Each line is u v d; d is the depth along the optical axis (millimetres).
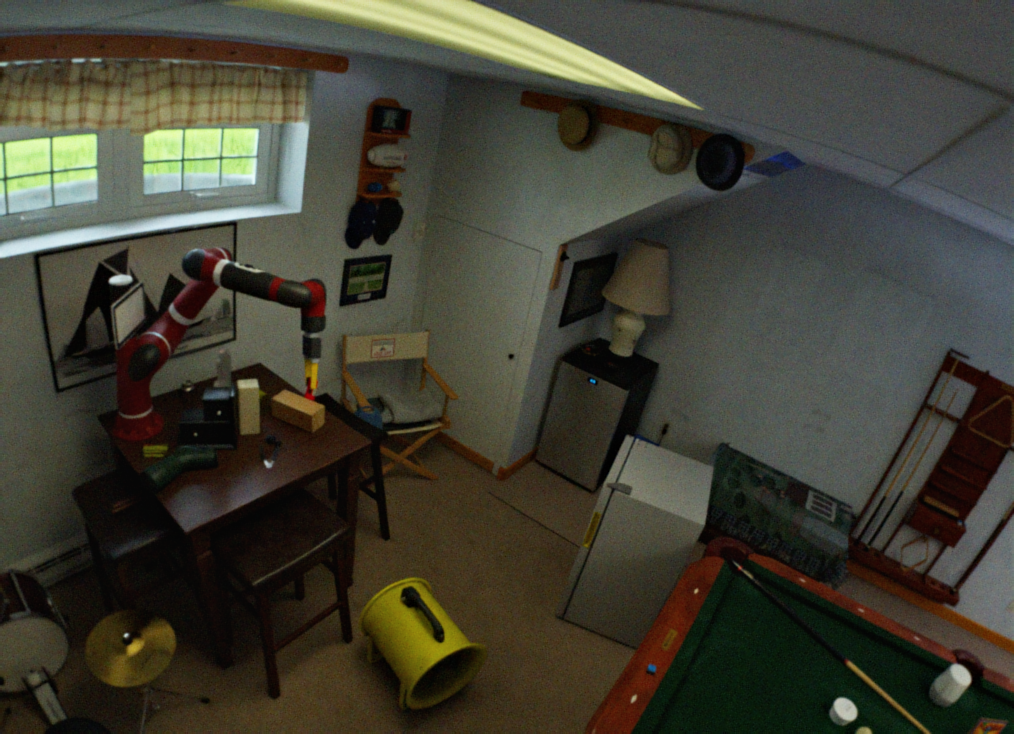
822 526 2919
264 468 1901
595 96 2352
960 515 2800
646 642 1663
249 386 1969
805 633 1808
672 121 2366
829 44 385
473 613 2579
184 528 1558
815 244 2971
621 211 2641
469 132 2995
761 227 3127
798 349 3198
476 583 2756
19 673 1502
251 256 2440
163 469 1656
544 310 3068
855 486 3186
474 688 2206
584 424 3472
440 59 1880
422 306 3561
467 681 2122
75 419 1966
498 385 3385
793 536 2948
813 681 1608
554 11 602
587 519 3374
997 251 2367
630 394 3330
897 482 3017
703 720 1444
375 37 1336
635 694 1461
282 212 2505
